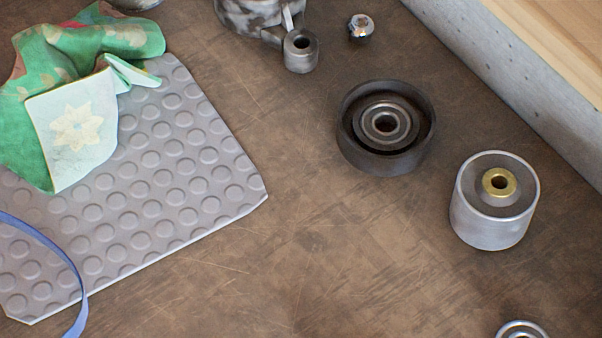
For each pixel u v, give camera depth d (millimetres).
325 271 853
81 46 886
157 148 904
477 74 952
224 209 876
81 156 876
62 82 871
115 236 863
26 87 861
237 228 872
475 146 912
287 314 835
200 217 872
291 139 915
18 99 868
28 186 885
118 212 874
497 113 929
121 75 912
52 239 861
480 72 946
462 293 845
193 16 980
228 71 949
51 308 831
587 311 838
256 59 956
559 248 865
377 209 881
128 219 870
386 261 858
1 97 871
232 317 833
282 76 947
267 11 931
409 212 880
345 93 939
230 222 874
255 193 883
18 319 828
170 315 834
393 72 950
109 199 880
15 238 861
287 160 904
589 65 470
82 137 877
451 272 854
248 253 861
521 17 492
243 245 864
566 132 888
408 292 845
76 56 889
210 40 966
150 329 828
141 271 852
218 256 859
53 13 980
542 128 913
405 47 964
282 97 936
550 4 485
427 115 907
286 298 841
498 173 836
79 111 875
